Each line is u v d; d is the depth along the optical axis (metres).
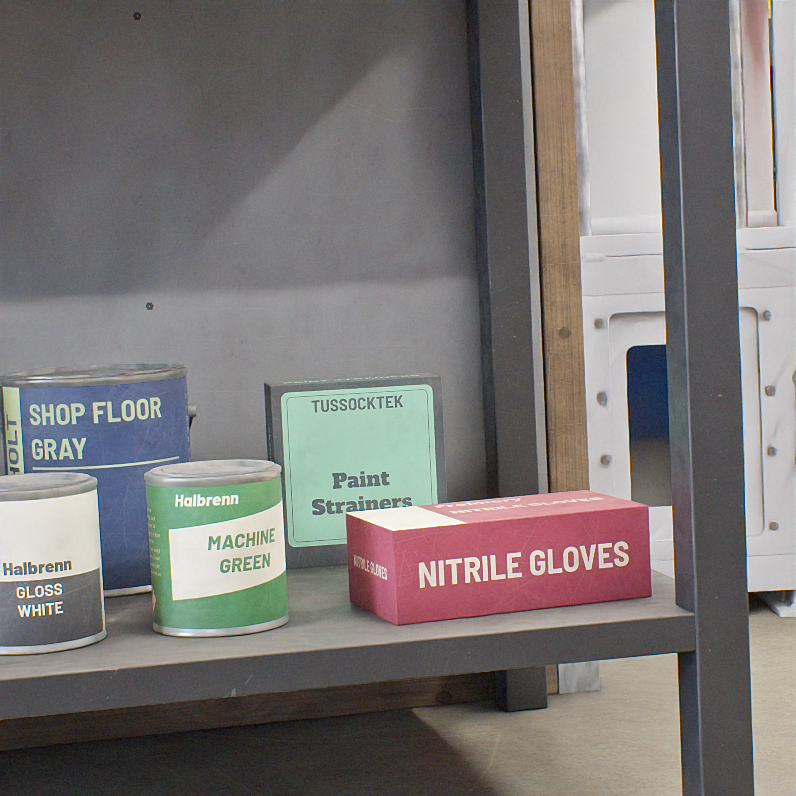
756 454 2.492
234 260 2.028
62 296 1.991
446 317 2.084
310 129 2.037
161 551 1.532
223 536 1.514
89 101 1.984
